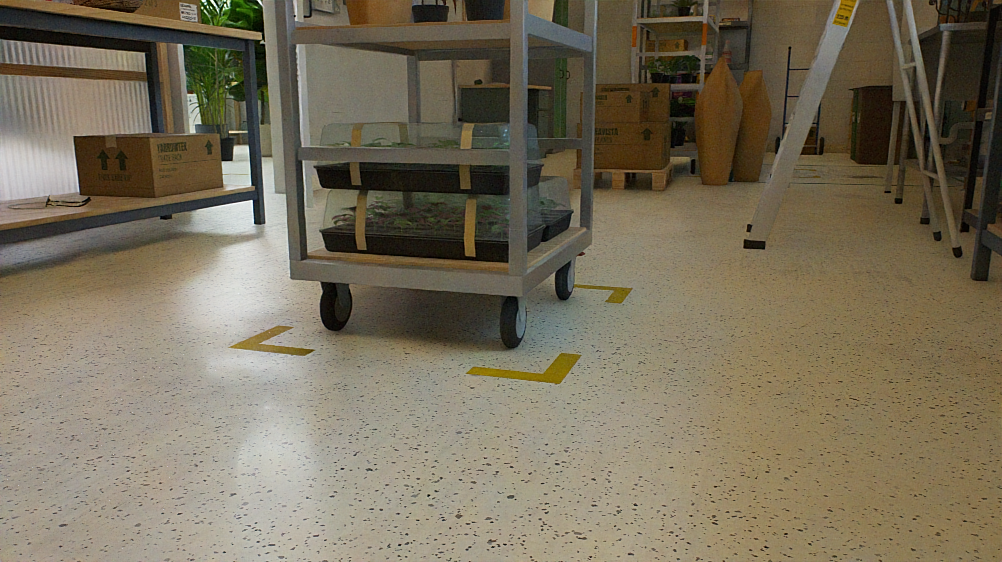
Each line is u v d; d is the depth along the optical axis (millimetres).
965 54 4309
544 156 8564
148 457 1262
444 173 1761
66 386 1583
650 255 2956
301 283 2495
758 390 1552
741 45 9360
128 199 3160
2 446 1307
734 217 3959
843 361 1728
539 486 1160
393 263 1803
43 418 1422
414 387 1569
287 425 1384
